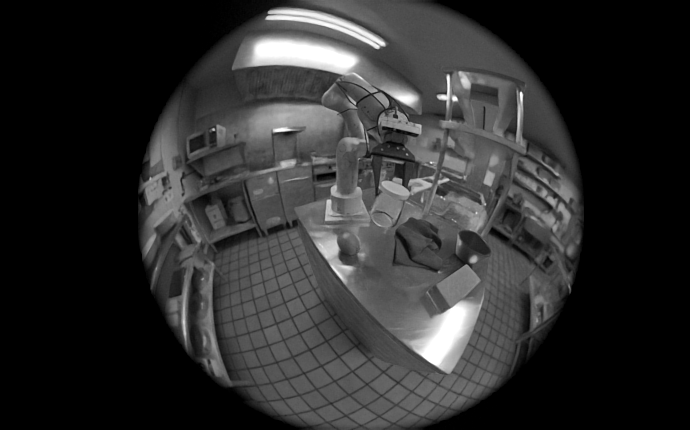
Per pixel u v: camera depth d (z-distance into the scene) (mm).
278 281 992
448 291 201
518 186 1376
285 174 1319
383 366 451
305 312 798
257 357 298
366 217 482
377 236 420
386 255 350
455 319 169
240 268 960
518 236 1307
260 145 1416
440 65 618
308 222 452
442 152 412
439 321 176
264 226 1371
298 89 1133
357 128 440
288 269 1142
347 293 275
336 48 527
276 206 1394
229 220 1275
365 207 586
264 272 1030
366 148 448
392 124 221
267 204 1298
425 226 416
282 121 1453
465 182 2105
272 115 1290
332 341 622
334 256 333
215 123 684
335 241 384
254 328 511
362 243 387
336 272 290
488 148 341
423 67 791
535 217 877
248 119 1062
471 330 131
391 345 191
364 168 2159
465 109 467
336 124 2081
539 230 767
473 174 1883
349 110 391
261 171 1117
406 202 676
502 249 1467
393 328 177
